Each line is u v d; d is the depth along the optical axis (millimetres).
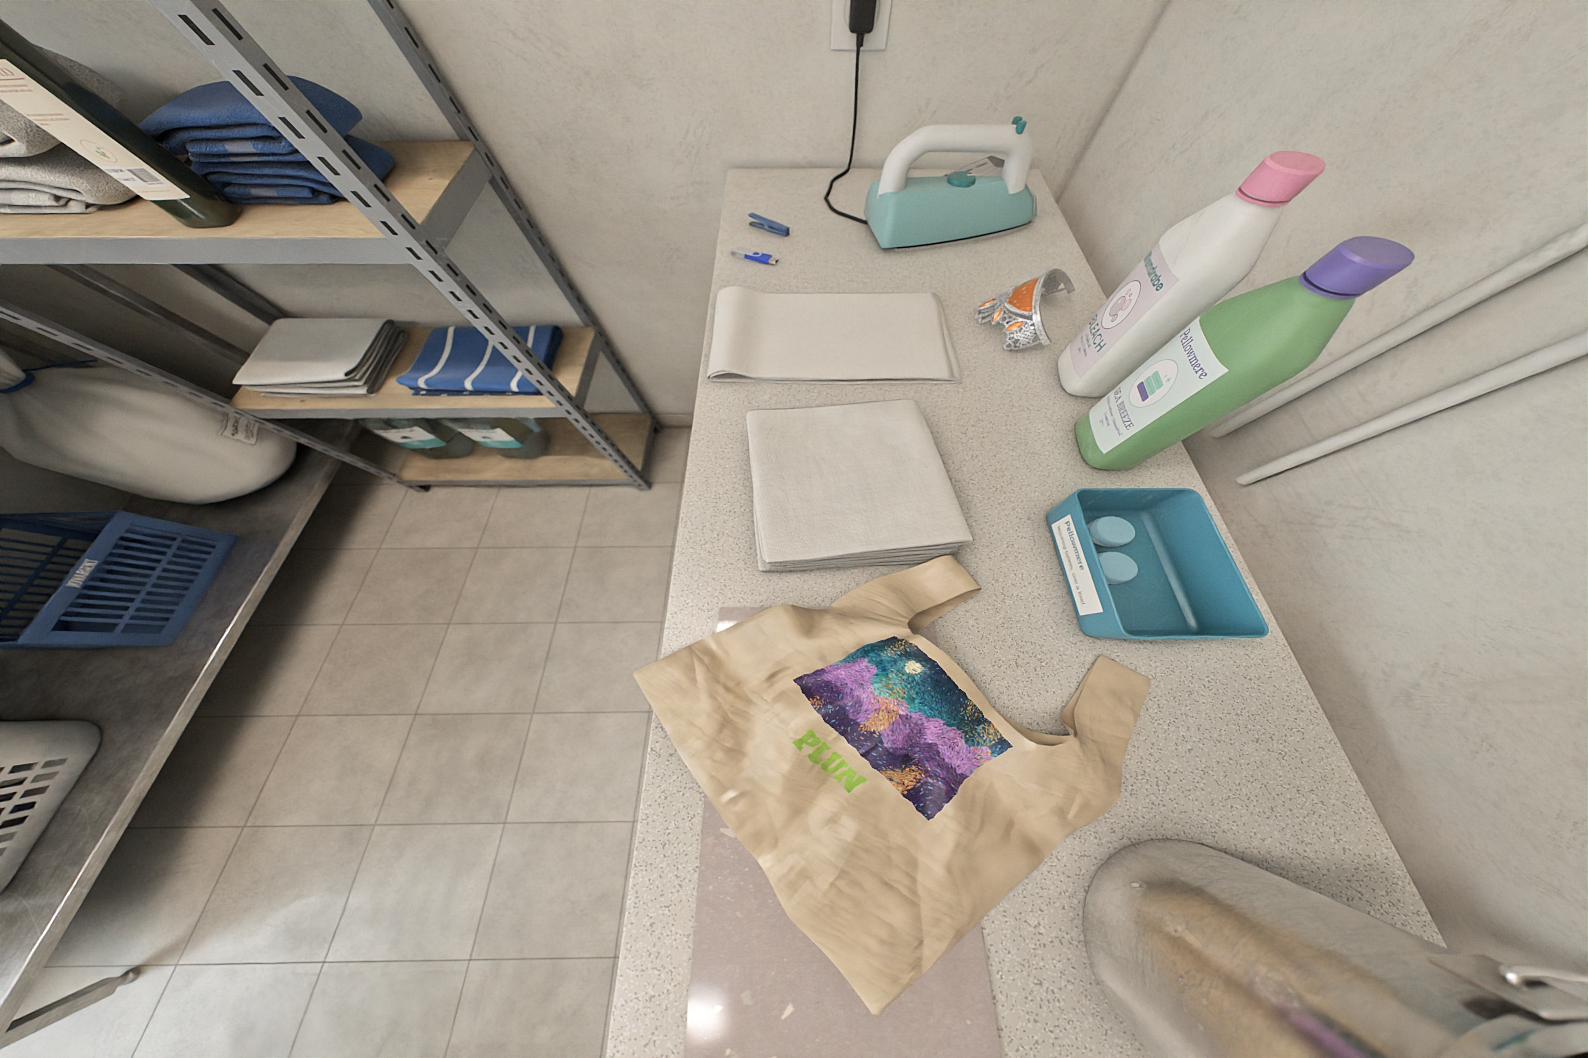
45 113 459
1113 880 285
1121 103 655
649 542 1378
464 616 1264
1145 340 412
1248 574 404
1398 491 356
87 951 923
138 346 1178
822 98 666
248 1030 870
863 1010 267
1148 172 606
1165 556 406
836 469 405
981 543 418
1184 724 345
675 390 1397
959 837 294
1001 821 309
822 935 268
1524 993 151
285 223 591
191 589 1067
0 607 961
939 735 325
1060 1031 265
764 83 648
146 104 665
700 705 334
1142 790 324
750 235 656
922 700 325
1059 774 306
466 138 703
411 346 1065
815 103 672
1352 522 386
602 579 1319
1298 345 282
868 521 378
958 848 290
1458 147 322
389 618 1260
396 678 1183
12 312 694
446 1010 885
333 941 933
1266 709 350
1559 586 281
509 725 1131
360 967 914
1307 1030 170
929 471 399
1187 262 346
